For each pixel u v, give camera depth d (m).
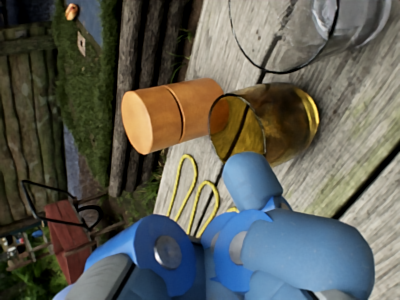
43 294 11.185
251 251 0.065
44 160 4.646
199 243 0.079
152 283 0.060
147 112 0.356
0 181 4.397
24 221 5.166
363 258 0.057
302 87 0.322
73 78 2.175
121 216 3.387
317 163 0.333
